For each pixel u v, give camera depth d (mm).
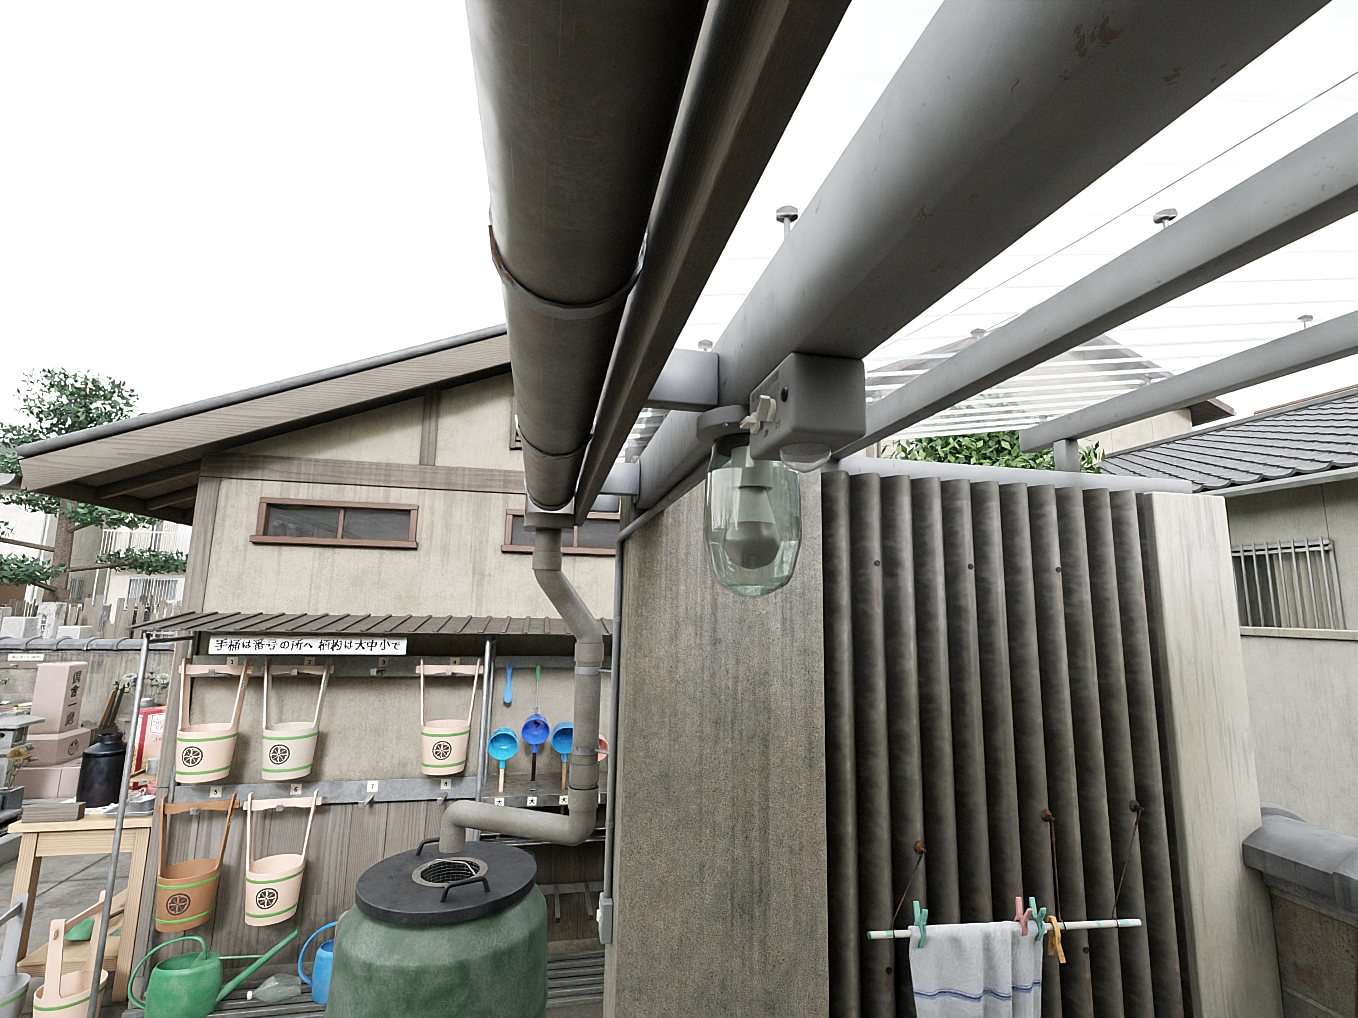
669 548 1272
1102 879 1383
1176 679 1484
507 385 3633
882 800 1300
